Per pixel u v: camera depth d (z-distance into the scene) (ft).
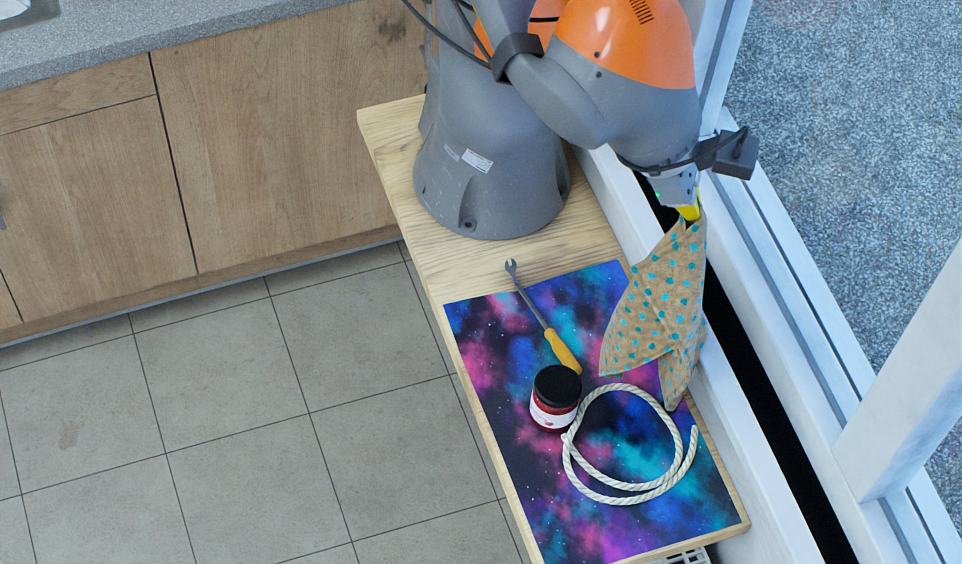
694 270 4.741
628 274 6.231
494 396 5.961
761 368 5.446
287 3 7.169
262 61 7.693
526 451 5.847
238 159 8.418
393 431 9.434
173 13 7.124
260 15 7.190
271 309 9.862
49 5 7.160
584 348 6.061
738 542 5.928
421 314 9.832
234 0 7.158
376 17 7.644
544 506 5.738
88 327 9.818
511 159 5.927
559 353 5.981
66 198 8.236
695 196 4.479
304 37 7.619
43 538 9.121
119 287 9.234
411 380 9.603
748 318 5.438
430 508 9.188
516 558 9.031
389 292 9.914
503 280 6.219
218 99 7.869
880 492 4.913
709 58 5.237
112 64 7.344
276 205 8.960
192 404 9.539
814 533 5.140
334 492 9.243
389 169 6.495
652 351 5.256
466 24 4.098
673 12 3.748
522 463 5.823
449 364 9.655
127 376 9.640
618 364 5.389
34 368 9.679
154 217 8.676
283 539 9.102
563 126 3.964
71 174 8.054
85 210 8.396
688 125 4.088
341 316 9.831
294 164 8.632
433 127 6.162
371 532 9.118
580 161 6.497
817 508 5.184
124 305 9.787
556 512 5.726
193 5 7.147
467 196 6.174
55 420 9.498
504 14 3.925
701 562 6.064
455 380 9.600
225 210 8.841
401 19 7.719
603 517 5.715
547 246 6.298
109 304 9.718
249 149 8.364
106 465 9.346
